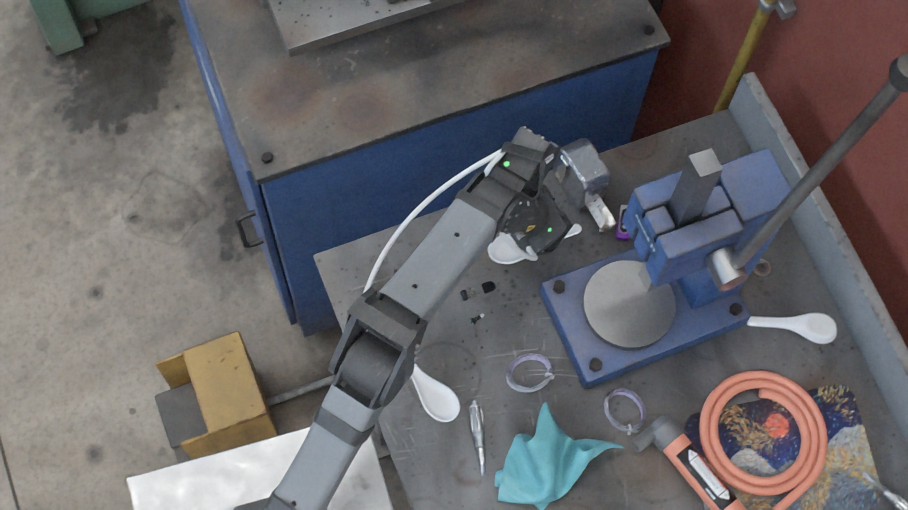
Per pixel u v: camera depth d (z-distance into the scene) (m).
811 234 1.673
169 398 2.338
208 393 2.239
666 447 1.557
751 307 1.672
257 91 1.857
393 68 1.876
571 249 1.703
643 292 1.628
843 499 1.561
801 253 1.706
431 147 1.945
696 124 1.788
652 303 1.622
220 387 2.244
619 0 1.936
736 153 1.769
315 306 2.365
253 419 2.233
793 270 1.695
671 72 2.211
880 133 1.577
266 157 1.802
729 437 1.595
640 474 1.575
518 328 1.655
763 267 1.696
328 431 1.366
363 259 1.692
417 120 1.840
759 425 1.602
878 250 1.692
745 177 1.382
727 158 1.766
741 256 1.341
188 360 2.264
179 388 2.347
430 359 1.635
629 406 1.612
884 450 1.590
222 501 1.558
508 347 1.644
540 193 1.593
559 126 2.060
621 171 1.754
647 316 1.614
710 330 1.620
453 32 1.905
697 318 1.627
